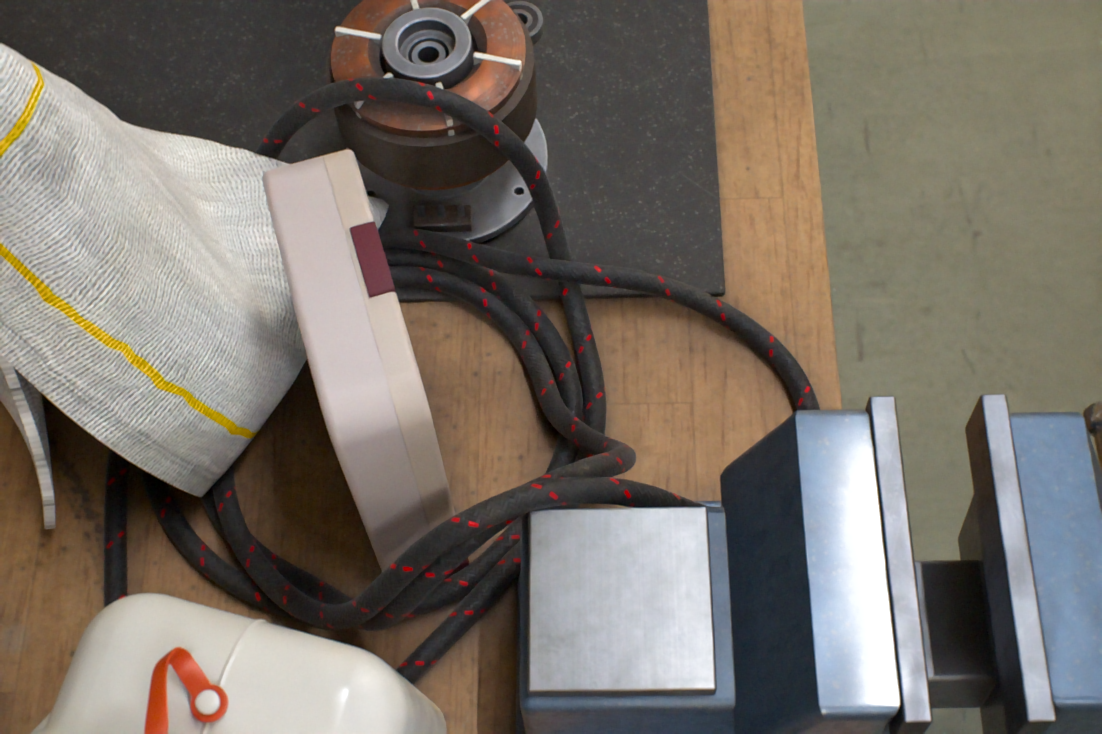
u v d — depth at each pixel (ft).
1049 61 5.480
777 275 2.102
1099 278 5.065
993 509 1.492
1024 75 5.457
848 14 5.621
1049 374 4.912
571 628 1.573
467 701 1.850
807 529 1.486
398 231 2.090
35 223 1.555
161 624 1.305
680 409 2.016
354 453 1.555
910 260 5.130
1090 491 1.490
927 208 5.221
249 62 2.303
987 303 5.041
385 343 1.533
